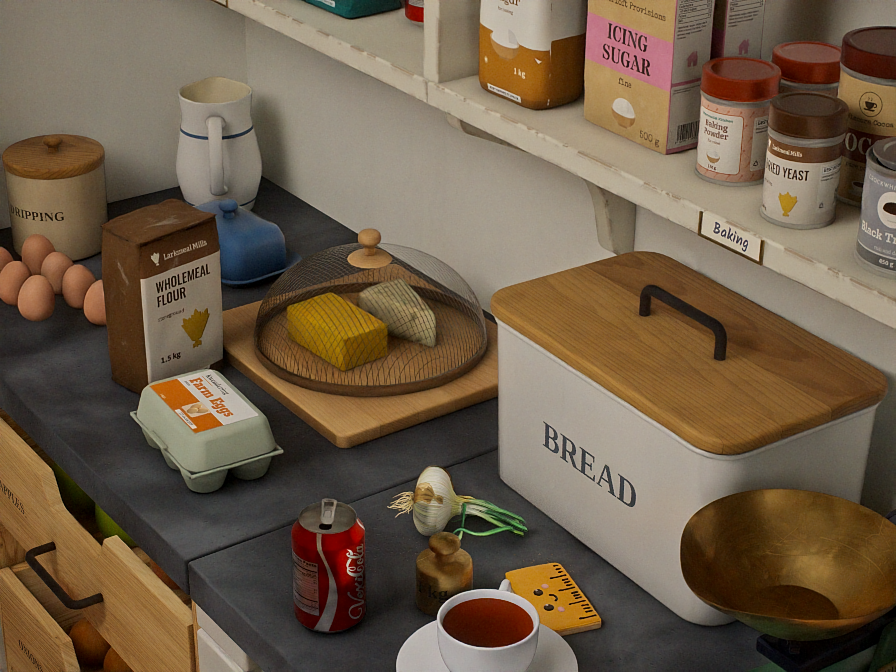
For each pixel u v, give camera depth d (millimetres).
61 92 2398
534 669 1547
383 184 2330
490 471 1861
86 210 2301
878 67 1368
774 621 1337
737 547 1476
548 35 1588
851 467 1629
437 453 1893
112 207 2489
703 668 1565
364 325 2032
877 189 1286
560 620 1612
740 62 1462
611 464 1657
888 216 1284
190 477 1782
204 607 1701
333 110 2387
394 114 2264
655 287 1706
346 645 1591
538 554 1723
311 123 2445
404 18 1876
